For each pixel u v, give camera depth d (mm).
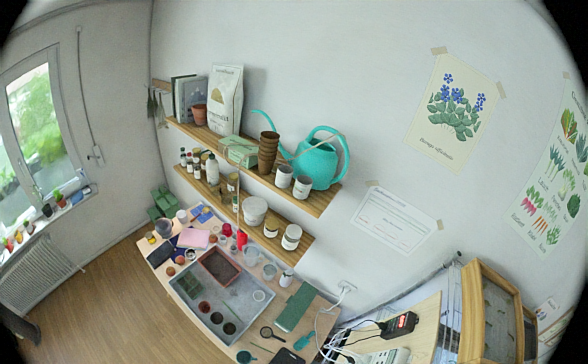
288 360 713
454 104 328
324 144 590
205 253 1059
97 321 858
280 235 843
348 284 870
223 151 625
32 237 490
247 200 844
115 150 1260
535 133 167
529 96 147
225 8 556
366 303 873
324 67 499
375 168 556
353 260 789
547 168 153
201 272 1035
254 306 947
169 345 1035
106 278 1241
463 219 421
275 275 1138
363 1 326
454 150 377
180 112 787
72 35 393
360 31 383
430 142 415
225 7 553
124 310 1098
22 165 394
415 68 353
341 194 678
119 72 948
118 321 985
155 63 1079
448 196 435
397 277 676
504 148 265
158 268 964
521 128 203
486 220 363
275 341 804
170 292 875
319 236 849
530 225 232
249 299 975
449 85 315
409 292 608
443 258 509
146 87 1247
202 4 597
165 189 1861
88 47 582
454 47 255
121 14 638
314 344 813
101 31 595
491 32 152
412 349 320
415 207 520
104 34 634
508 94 201
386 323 516
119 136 1241
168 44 883
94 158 1086
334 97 530
